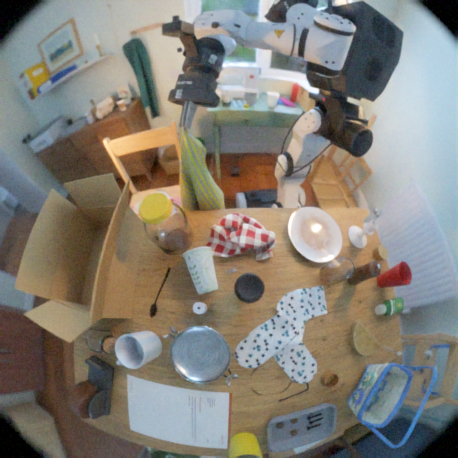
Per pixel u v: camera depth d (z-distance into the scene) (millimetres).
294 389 286
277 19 215
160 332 364
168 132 679
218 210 543
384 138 969
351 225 519
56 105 843
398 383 180
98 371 250
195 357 328
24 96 520
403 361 618
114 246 329
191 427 229
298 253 472
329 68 196
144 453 243
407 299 751
